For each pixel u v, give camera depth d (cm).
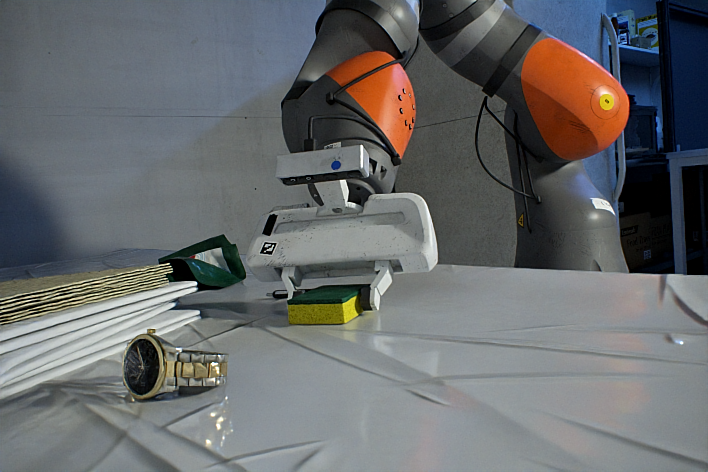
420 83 277.3
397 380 36.9
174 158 231.1
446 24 93.8
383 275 57.5
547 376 34.8
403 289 69.5
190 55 235.3
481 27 93.6
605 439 26.2
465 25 93.4
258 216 254.9
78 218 208.8
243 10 250.3
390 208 61.0
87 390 40.6
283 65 263.0
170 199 230.1
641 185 416.3
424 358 40.9
